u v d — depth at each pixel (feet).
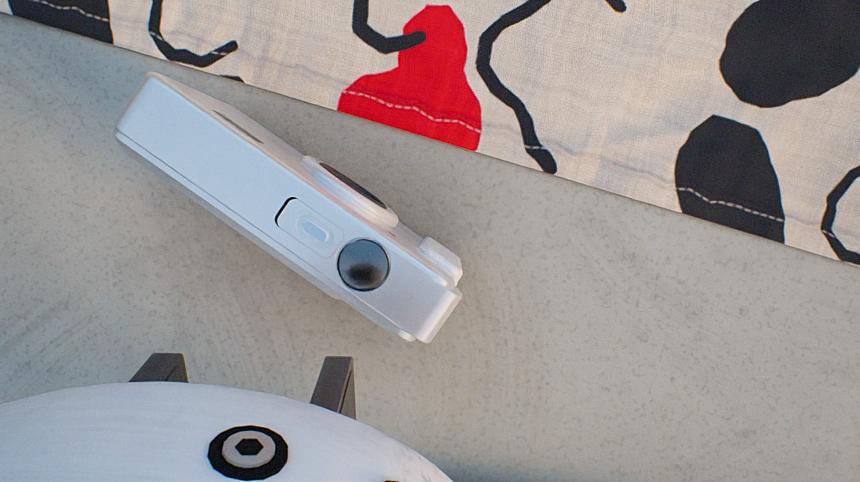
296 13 0.638
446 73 0.637
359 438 0.190
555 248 0.646
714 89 0.630
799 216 0.634
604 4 0.629
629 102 0.633
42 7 0.644
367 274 0.450
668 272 0.644
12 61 0.652
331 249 0.452
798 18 0.625
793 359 0.644
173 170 0.455
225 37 0.641
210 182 0.452
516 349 0.652
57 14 0.645
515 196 0.644
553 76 0.634
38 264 0.662
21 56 0.652
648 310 0.646
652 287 0.645
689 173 0.635
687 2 0.627
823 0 0.623
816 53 0.626
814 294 0.640
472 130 0.639
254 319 0.658
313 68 0.640
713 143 0.633
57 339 0.665
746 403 0.647
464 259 0.649
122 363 0.664
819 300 0.641
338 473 0.169
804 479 0.649
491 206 0.645
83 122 0.653
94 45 0.649
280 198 0.451
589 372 0.651
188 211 0.654
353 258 0.450
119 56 0.649
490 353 0.652
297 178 0.452
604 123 0.635
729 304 0.643
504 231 0.646
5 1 0.643
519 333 0.651
